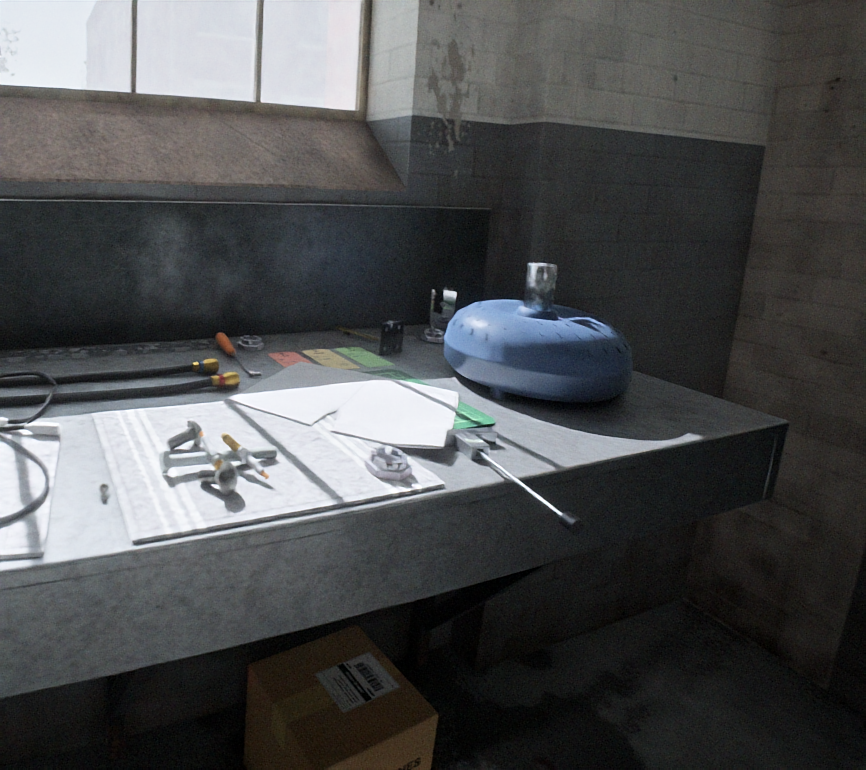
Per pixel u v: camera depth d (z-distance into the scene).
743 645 1.555
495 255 1.395
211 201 1.144
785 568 1.490
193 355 1.056
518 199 1.328
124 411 0.780
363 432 0.724
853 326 1.352
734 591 1.608
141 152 1.146
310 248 1.211
